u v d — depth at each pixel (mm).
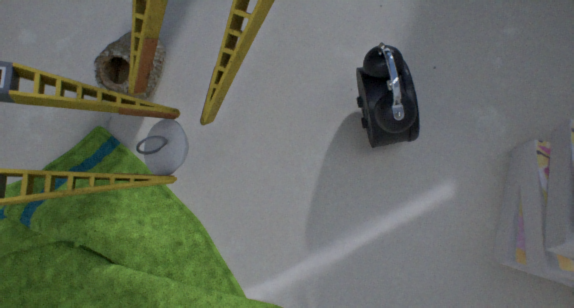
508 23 498
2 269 404
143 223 413
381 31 494
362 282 415
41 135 455
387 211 435
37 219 393
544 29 496
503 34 494
